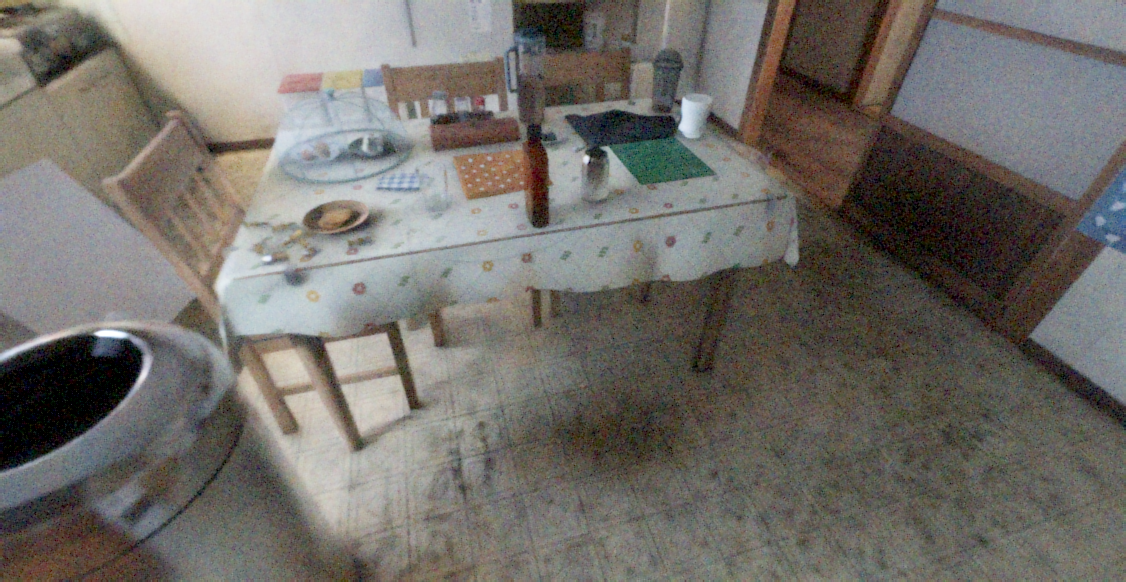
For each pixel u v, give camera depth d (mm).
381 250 1018
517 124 1432
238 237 1048
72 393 755
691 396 1610
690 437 1490
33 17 2172
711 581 1184
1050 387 1656
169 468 580
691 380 1661
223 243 1257
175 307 1728
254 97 2862
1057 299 1655
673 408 1572
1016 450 1469
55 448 758
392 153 1378
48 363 728
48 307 1420
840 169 2909
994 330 1866
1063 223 1618
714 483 1377
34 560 509
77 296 1489
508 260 1084
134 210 976
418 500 1329
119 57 2570
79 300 1490
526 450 1450
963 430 1521
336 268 989
